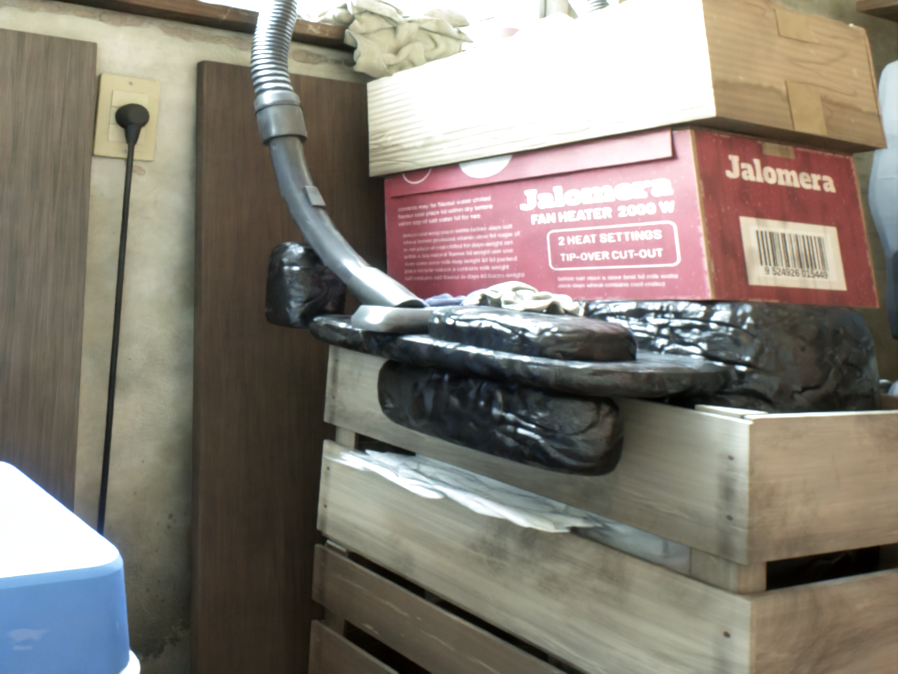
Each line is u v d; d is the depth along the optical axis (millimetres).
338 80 1140
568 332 622
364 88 1156
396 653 935
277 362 1015
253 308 1016
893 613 625
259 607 945
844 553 661
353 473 882
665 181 753
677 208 740
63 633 464
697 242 721
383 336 738
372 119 1079
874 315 1663
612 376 596
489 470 740
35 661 456
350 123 1134
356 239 1100
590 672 638
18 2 980
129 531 993
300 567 975
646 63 775
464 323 676
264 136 961
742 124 744
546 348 621
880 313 1672
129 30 1036
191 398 1038
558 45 859
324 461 922
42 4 992
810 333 678
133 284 1016
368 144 1139
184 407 1033
